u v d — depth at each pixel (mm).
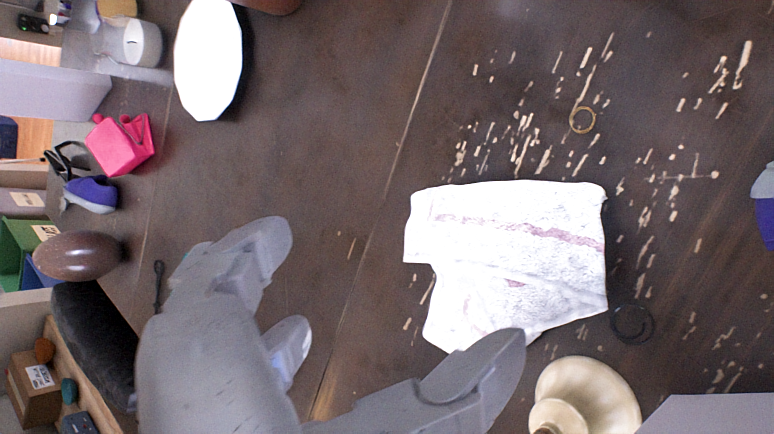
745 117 350
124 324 1055
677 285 380
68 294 1097
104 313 1074
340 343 611
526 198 417
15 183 3476
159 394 144
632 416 398
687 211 374
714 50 359
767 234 325
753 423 304
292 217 655
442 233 465
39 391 2327
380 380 573
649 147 387
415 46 519
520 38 448
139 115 902
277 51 657
